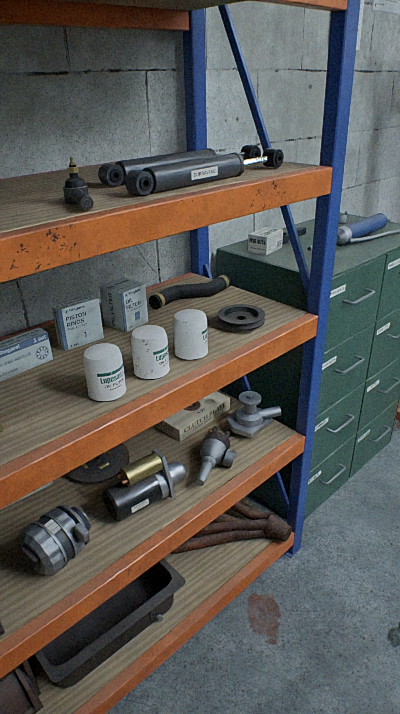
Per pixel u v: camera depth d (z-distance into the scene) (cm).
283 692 135.0
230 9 136.7
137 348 99.3
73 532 106.3
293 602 159.3
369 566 170.2
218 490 129.5
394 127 218.7
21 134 110.6
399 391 212.5
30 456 82.5
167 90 132.5
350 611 155.7
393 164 229.5
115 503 116.2
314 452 173.4
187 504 125.3
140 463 119.4
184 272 161.4
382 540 179.7
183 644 148.2
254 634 150.3
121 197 84.9
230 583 153.1
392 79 204.5
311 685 136.4
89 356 92.3
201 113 135.5
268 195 97.8
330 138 107.3
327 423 172.3
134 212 77.4
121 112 125.6
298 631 150.6
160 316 130.1
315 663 141.8
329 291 127.4
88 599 104.0
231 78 146.0
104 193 88.7
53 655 133.8
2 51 101.5
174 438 148.8
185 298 139.4
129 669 130.6
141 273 149.2
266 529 164.7
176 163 88.2
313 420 147.8
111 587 108.1
